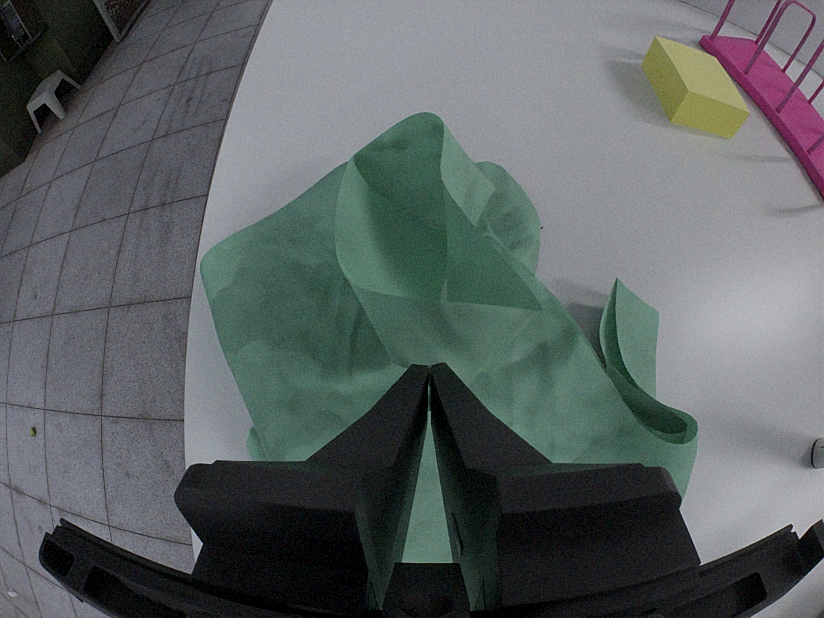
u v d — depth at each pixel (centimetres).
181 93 153.1
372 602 5.4
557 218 23.0
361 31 29.4
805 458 17.3
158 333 115.1
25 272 124.8
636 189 23.8
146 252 124.9
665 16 33.0
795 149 25.8
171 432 105.0
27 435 100.7
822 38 27.5
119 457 101.4
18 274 124.7
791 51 35.2
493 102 26.1
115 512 94.9
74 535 5.2
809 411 18.4
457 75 27.1
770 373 19.6
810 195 24.7
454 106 25.9
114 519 94.0
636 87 27.4
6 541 80.7
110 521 93.6
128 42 182.1
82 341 114.1
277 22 30.7
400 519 8.1
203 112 146.9
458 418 8.6
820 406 18.4
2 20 71.1
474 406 9.1
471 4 31.0
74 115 159.3
